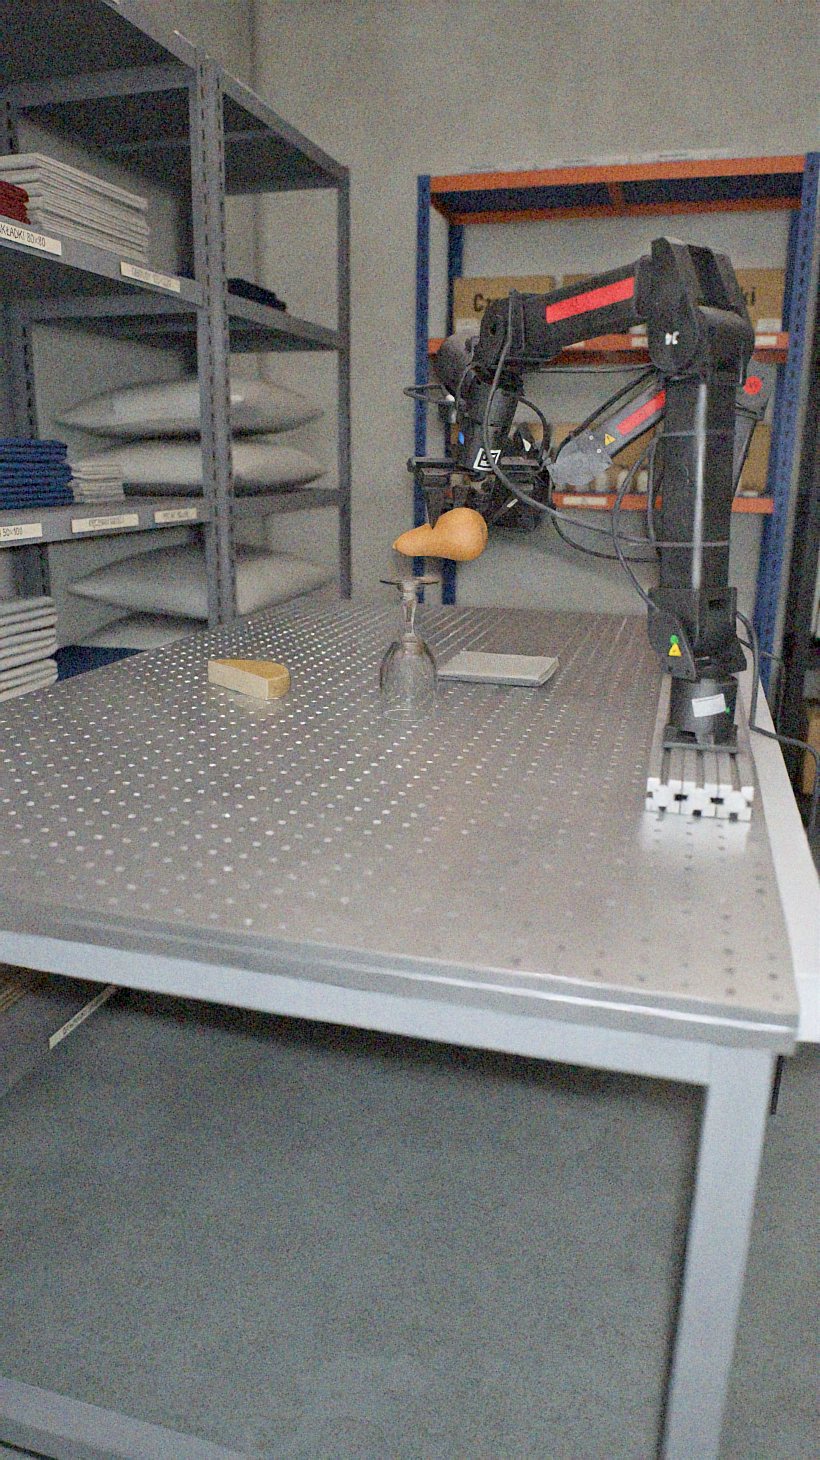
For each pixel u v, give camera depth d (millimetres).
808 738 2817
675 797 853
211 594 2128
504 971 586
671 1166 1479
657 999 563
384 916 654
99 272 1599
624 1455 1036
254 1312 1214
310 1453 1036
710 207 2835
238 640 1627
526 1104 1623
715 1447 645
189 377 2235
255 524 3430
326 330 2563
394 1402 1096
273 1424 1068
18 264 1683
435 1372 1135
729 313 880
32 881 700
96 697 1235
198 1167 1468
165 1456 814
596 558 3201
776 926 644
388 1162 1484
